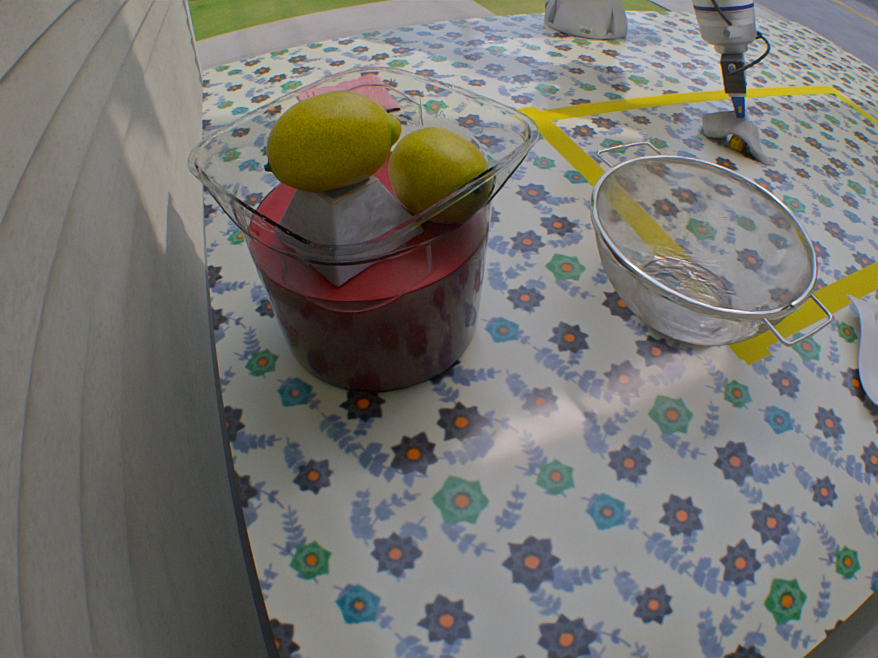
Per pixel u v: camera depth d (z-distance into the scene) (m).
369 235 0.417
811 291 0.422
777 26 1.380
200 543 0.813
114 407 0.637
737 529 0.396
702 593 0.363
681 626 0.347
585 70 0.976
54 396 0.478
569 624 0.358
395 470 0.449
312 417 0.484
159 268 1.082
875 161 0.817
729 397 0.485
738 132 0.765
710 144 0.800
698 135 0.818
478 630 0.358
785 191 0.720
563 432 0.470
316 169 0.362
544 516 0.418
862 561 0.355
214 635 0.695
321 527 0.414
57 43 0.609
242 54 3.454
